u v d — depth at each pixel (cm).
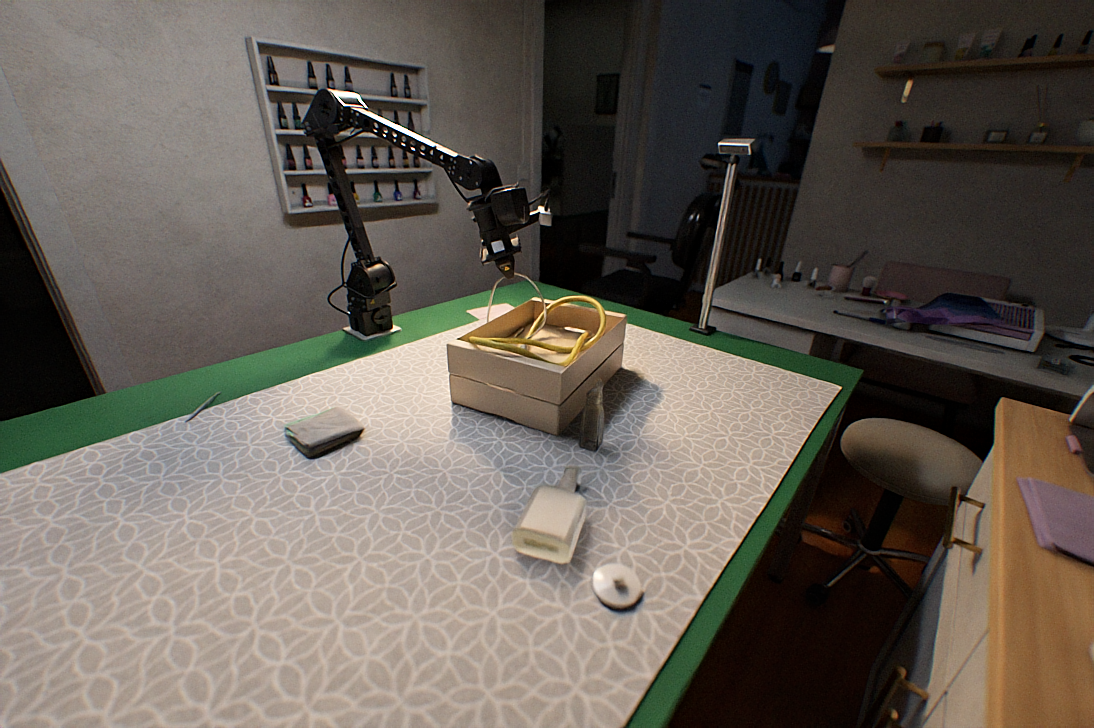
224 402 93.8
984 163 205.2
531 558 60.7
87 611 52.1
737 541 64.5
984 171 206.0
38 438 81.1
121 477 72.2
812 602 141.2
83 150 123.8
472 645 50.0
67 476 72.0
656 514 68.7
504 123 222.9
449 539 63.2
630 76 285.2
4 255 346.2
